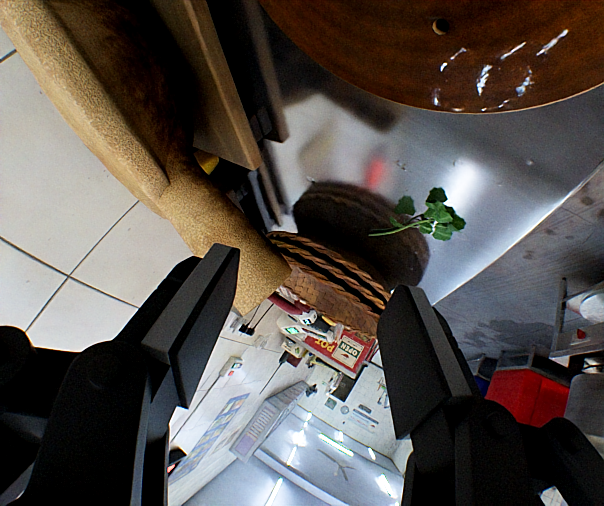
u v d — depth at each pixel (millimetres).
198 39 114
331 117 145
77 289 340
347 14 75
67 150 260
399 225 173
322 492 3111
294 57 125
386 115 123
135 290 471
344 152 163
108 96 76
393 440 8106
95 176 314
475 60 67
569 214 874
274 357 1948
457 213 145
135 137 92
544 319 1479
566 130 75
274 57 132
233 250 63
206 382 983
